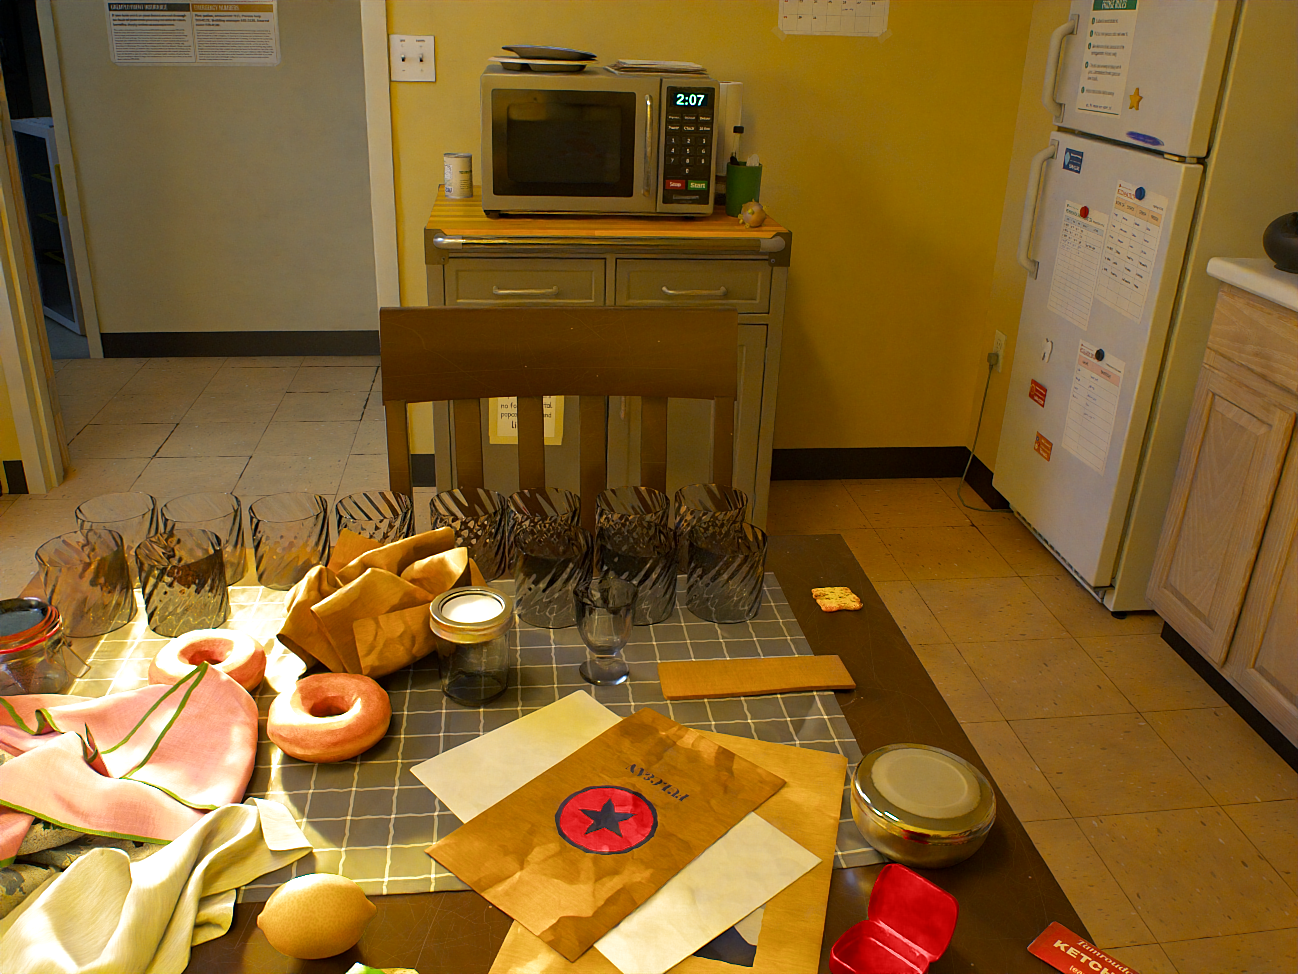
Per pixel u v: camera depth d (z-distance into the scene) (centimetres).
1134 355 240.5
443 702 97.4
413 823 83.0
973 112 299.8
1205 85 213.8
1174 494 237.9
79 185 400.2
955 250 315.6
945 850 77.7
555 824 83.0
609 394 134.3
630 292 240.7
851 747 93.6
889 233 311.2
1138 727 225.5
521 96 229.5
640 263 238.1
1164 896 181.0
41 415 305.8
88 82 386.2
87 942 69.4
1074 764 213.6
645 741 92.9
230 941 71.7
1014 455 300.4
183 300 422.7
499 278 235.8
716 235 237.7
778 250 236.2
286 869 78.0
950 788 81.1
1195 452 230.7
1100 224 252.9
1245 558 214.2
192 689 90.7
